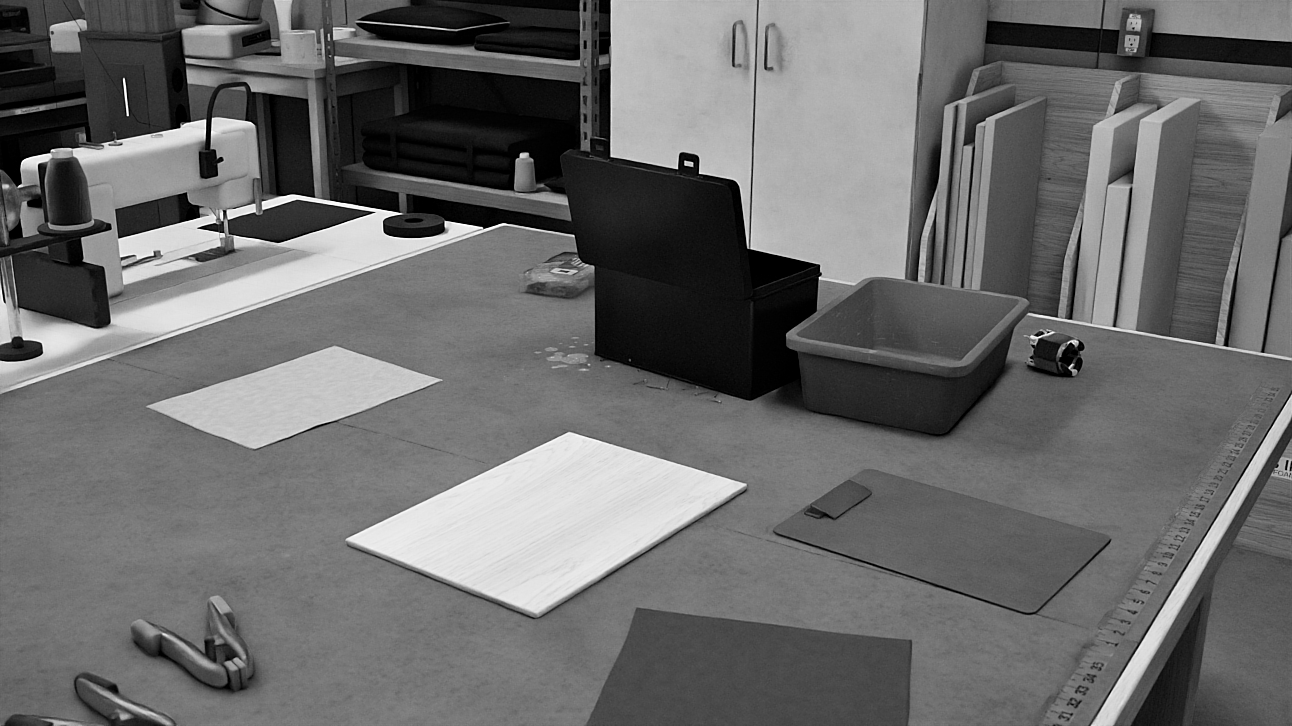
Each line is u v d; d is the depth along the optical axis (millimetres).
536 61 4166
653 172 2005
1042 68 3829
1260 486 1903
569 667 1410
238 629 1473
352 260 2770
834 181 3760
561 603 1527
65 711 1332
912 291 2269
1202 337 3802
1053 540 1671
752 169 3883
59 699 1350
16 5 5299
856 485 1789
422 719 1325
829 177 3764
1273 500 3351
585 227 2152
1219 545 1688
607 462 1858
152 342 2313
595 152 2068
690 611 1515
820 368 2015
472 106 4902
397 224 2947
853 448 1928
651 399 2092
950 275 3691
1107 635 1476
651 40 3932
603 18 4533
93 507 1738
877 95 3632
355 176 4652
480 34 4510
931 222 3653
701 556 1632
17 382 2139
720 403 2078
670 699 1358
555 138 4544
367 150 4652
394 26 4519
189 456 1884
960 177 3606
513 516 1707
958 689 1380
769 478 1835
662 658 1426
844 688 1378
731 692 1370
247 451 1901
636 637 1462
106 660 1415
